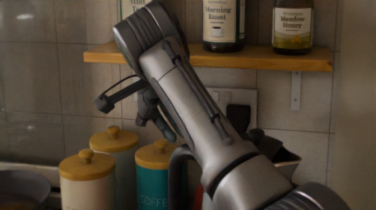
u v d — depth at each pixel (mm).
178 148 761
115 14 1030
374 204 996
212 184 540
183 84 588
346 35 933
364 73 941
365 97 951
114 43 1011
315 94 965
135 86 700
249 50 913
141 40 626
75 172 840
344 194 1006
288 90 976
